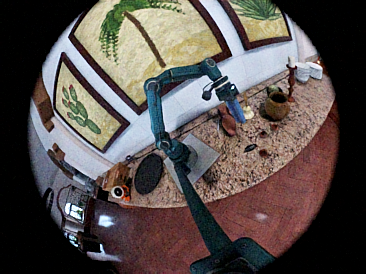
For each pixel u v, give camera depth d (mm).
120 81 445
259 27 193
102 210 2086
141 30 256
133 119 683
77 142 691
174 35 313
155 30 275
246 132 403
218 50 381
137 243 783
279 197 468
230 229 572
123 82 455
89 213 2317
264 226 365
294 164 520
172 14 210
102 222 1570
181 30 293
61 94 284
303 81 201
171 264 372
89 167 1086
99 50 252
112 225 1322
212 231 55
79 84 337
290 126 243
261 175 249
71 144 637
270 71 444
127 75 431
